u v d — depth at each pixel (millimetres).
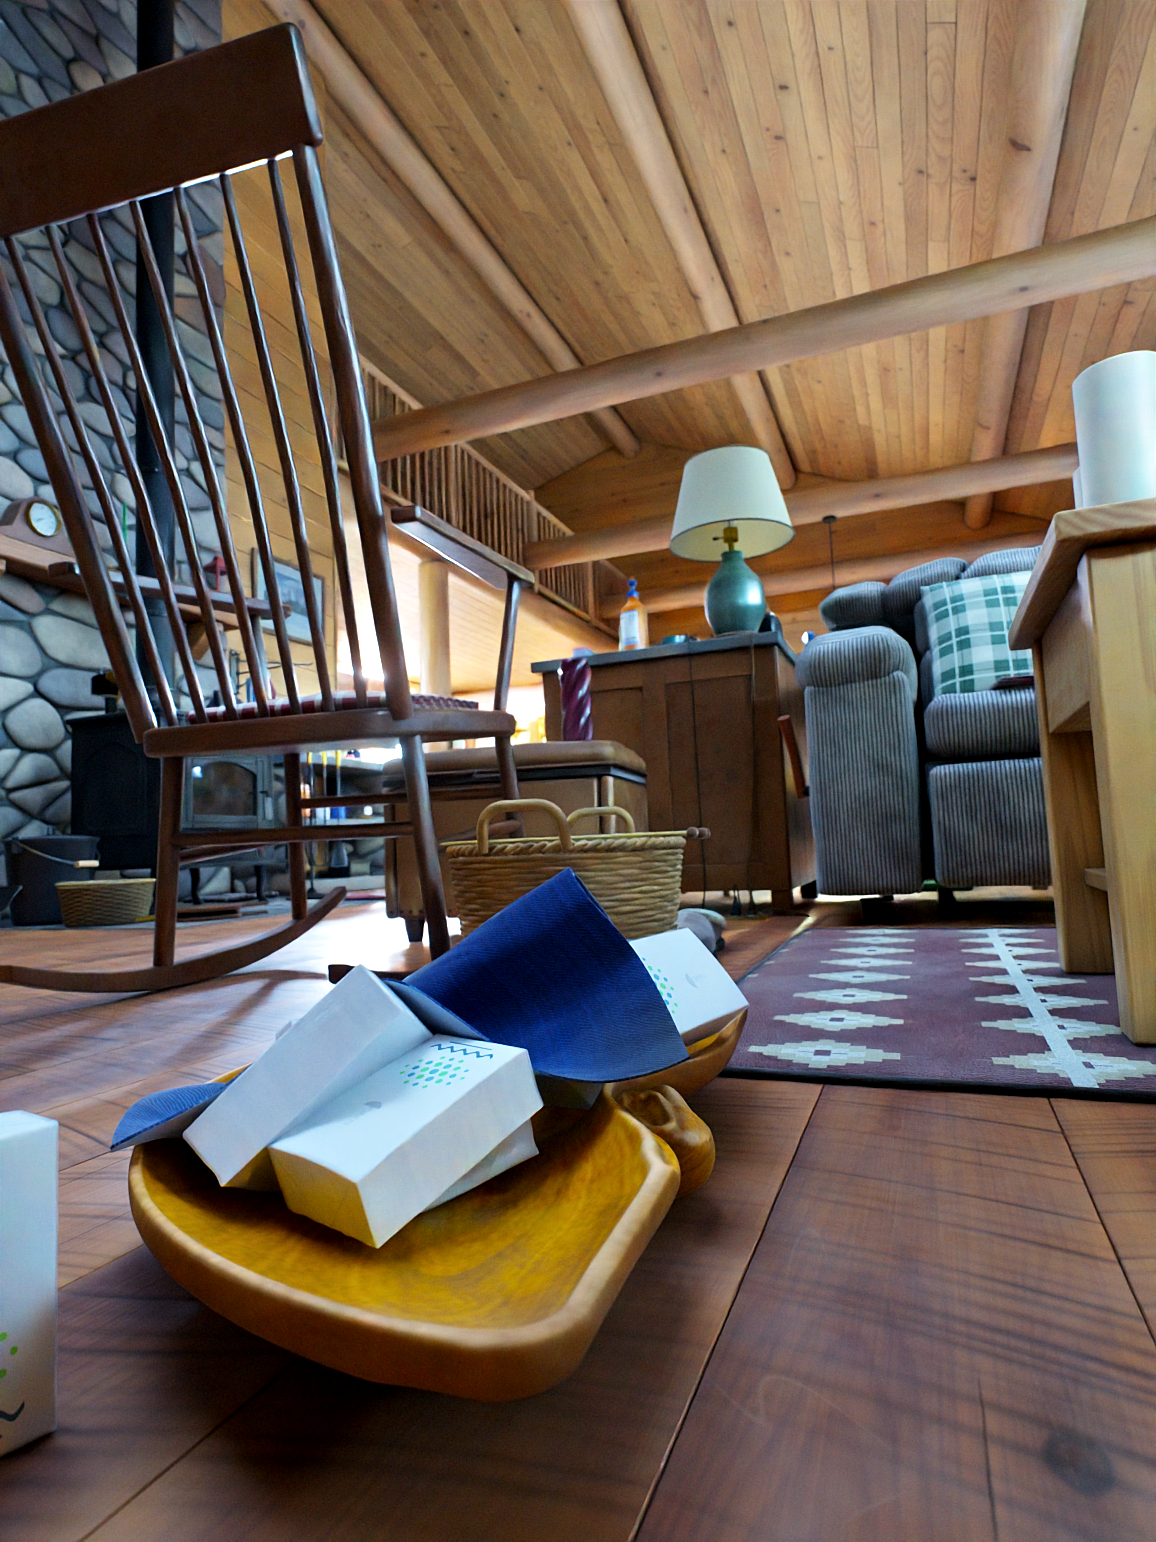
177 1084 768
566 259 7629
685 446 11341
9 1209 294
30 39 3740
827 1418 292
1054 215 5209
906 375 7653
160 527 3658
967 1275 382
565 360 9373
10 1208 295
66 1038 995
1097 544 764
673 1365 325
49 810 3559
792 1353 330
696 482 2347
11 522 3355
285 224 1031
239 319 4888
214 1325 366
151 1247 315
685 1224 444
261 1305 261
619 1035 468
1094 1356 320
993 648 2112
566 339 9284
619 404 10645
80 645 3749
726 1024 567
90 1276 415
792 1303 365
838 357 7738
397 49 5689
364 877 4871
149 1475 278
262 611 1637
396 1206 353
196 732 1248
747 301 7319
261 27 5249
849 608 2521
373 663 10375
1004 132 4733
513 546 8223
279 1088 390
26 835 3455
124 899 2751
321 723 1192
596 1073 441
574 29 4687
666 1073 501
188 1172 412
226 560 1193
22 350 1161
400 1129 367
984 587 2223
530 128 6032
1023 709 1734
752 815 2229
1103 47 4067
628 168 6107
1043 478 6788
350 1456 283
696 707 2330
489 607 8184
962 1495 256
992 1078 659
